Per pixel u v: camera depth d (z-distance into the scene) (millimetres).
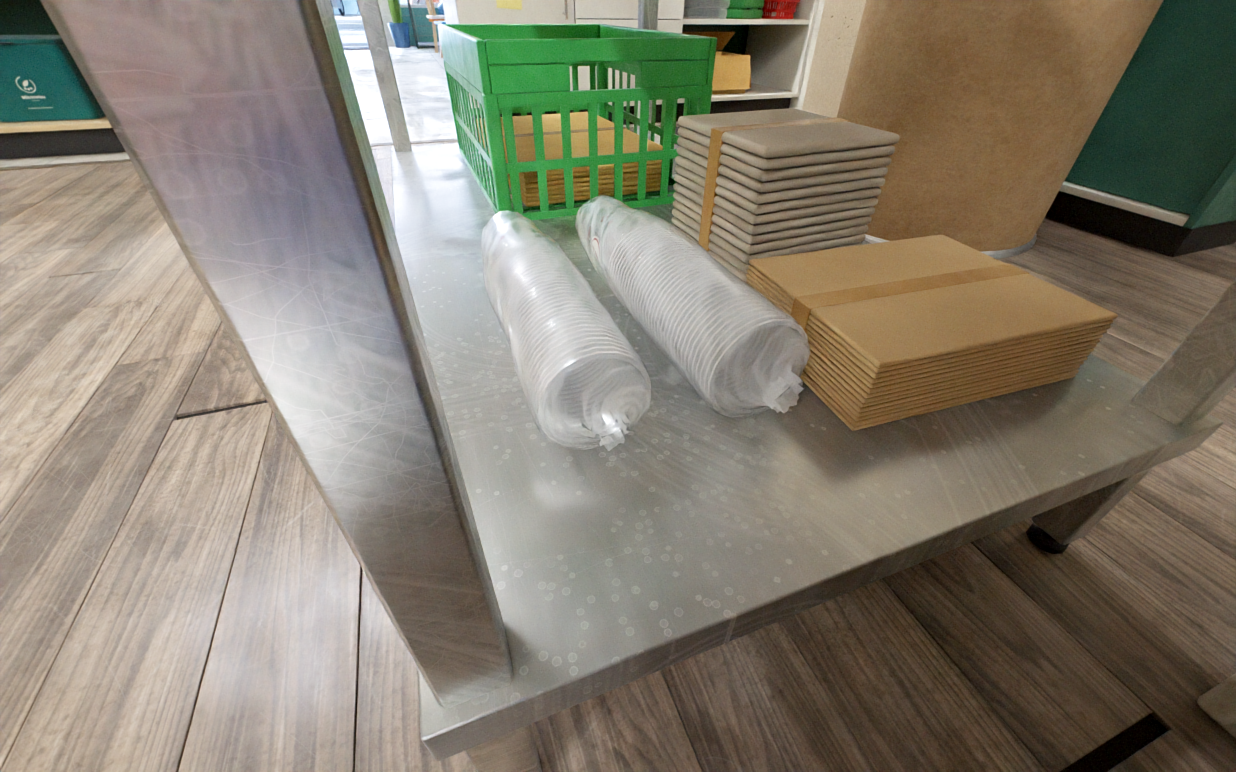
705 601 294
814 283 474
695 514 344
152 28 79
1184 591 518
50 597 497
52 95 1763
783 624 485
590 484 364
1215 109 1087
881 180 621
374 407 133
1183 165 1150
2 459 643
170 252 1162
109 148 1865
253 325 110
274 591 505
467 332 527
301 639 468
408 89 3249
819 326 429
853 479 371
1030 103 987
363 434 137
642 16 1157
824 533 333
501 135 707
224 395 751
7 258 1126
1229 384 402
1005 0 913
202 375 790
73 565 525
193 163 90
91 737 405
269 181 96
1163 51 1142
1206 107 1098
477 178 940
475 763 304
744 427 415
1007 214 1127
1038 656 464
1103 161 1283
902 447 399
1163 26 1133
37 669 445
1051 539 551
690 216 702
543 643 274
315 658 455
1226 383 398
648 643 275
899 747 406
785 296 467
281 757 396
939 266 508
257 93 88
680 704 429
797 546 325
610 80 2216
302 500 597
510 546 322
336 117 94
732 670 451
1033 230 1202
